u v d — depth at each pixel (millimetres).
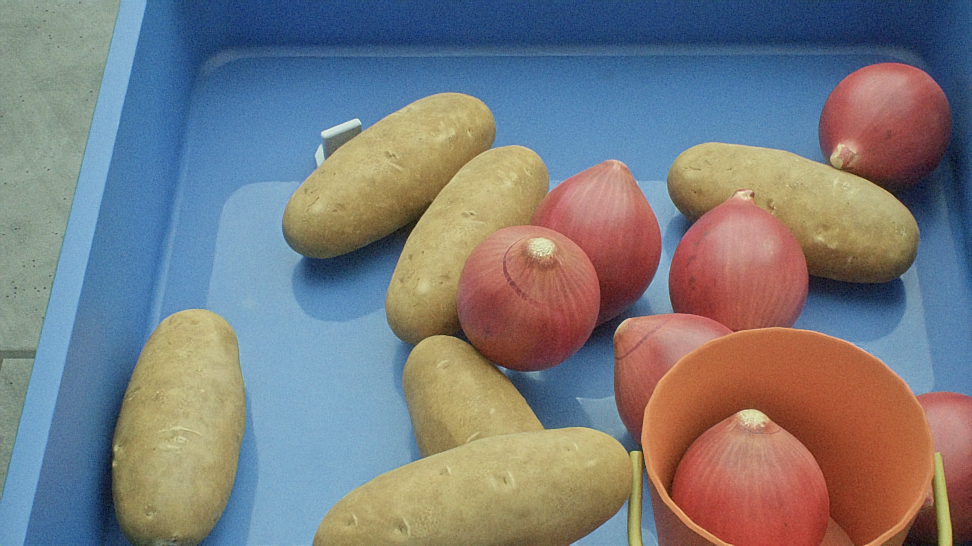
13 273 1566
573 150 1061
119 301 923
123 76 943
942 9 1060
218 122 1085
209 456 875
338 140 1038
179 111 1065
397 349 969
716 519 810
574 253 885
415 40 1115
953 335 964
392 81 1103
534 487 757
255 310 990
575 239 931
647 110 1080
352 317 984
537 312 871
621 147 1061
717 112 1077
